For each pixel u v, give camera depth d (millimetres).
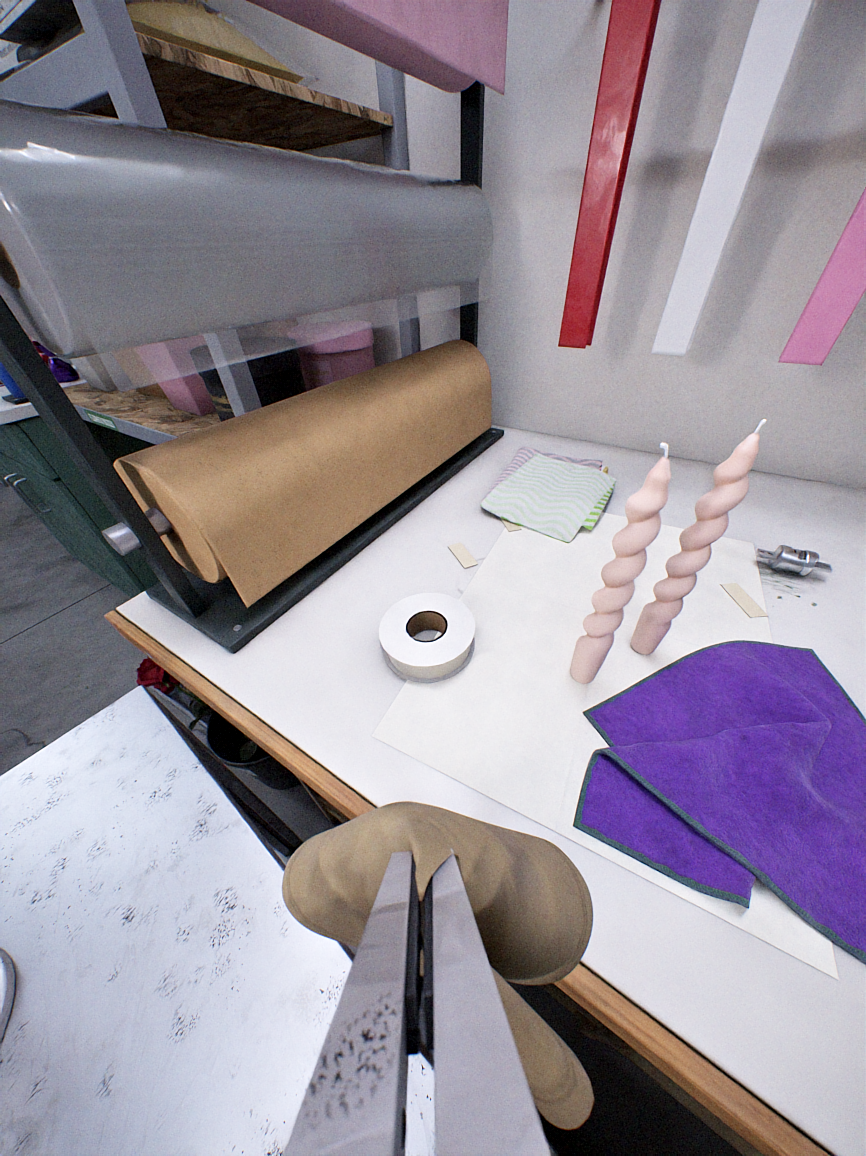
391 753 292
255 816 711
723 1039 183
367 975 70
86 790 379
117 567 1347
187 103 461
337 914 154
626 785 265
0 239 210
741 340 541
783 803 243
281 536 383
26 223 194
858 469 554
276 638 383
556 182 548
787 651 346
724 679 325
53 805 370
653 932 212
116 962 286
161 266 245
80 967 285
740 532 491
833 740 285
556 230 578
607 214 419
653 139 478
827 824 235
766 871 220
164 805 366
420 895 86
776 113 422
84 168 209
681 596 295
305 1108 53
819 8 377
